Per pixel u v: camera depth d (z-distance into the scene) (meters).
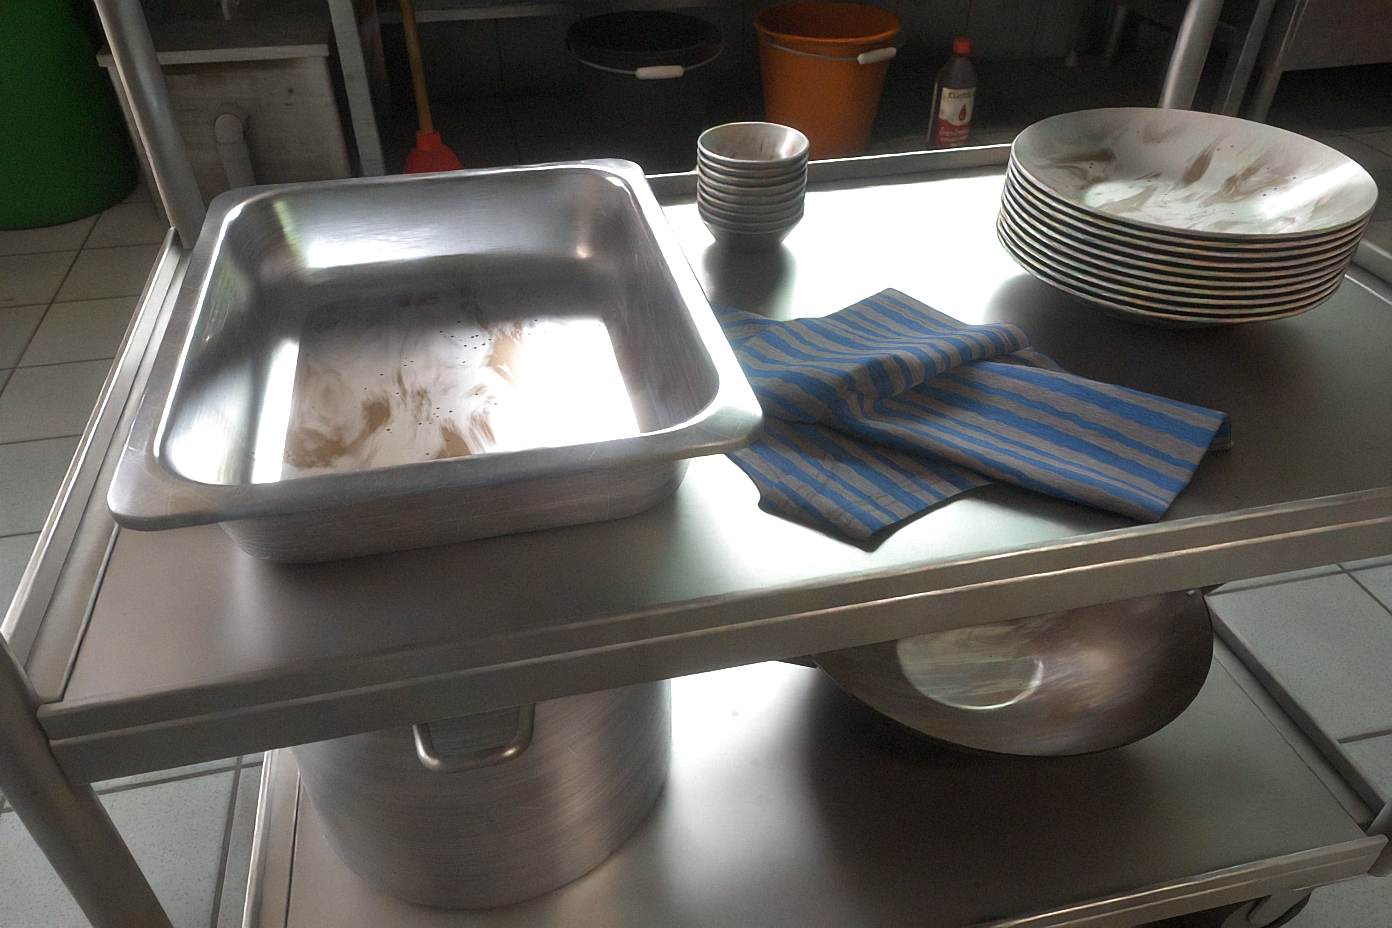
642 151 2.019
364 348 0.600
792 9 2.167
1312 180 0.617
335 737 0.411
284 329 0.613
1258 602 1.124
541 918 0.672
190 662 0.409
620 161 0.668
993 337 0.575
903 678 0.828
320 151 1.847
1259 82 2.180
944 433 0.516
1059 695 0.803
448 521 0.441
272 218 0.624
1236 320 0.559
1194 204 0.634
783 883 0.691
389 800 0.605
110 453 0.520
